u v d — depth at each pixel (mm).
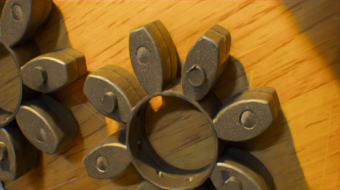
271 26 230
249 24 233
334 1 219
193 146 257
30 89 262
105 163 249
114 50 259
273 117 216
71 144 282
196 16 241
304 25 225
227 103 228
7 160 268
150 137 264
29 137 261
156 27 235
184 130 256
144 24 233
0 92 290
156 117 260
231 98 234
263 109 216
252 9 231
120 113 240
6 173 269
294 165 241
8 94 288
